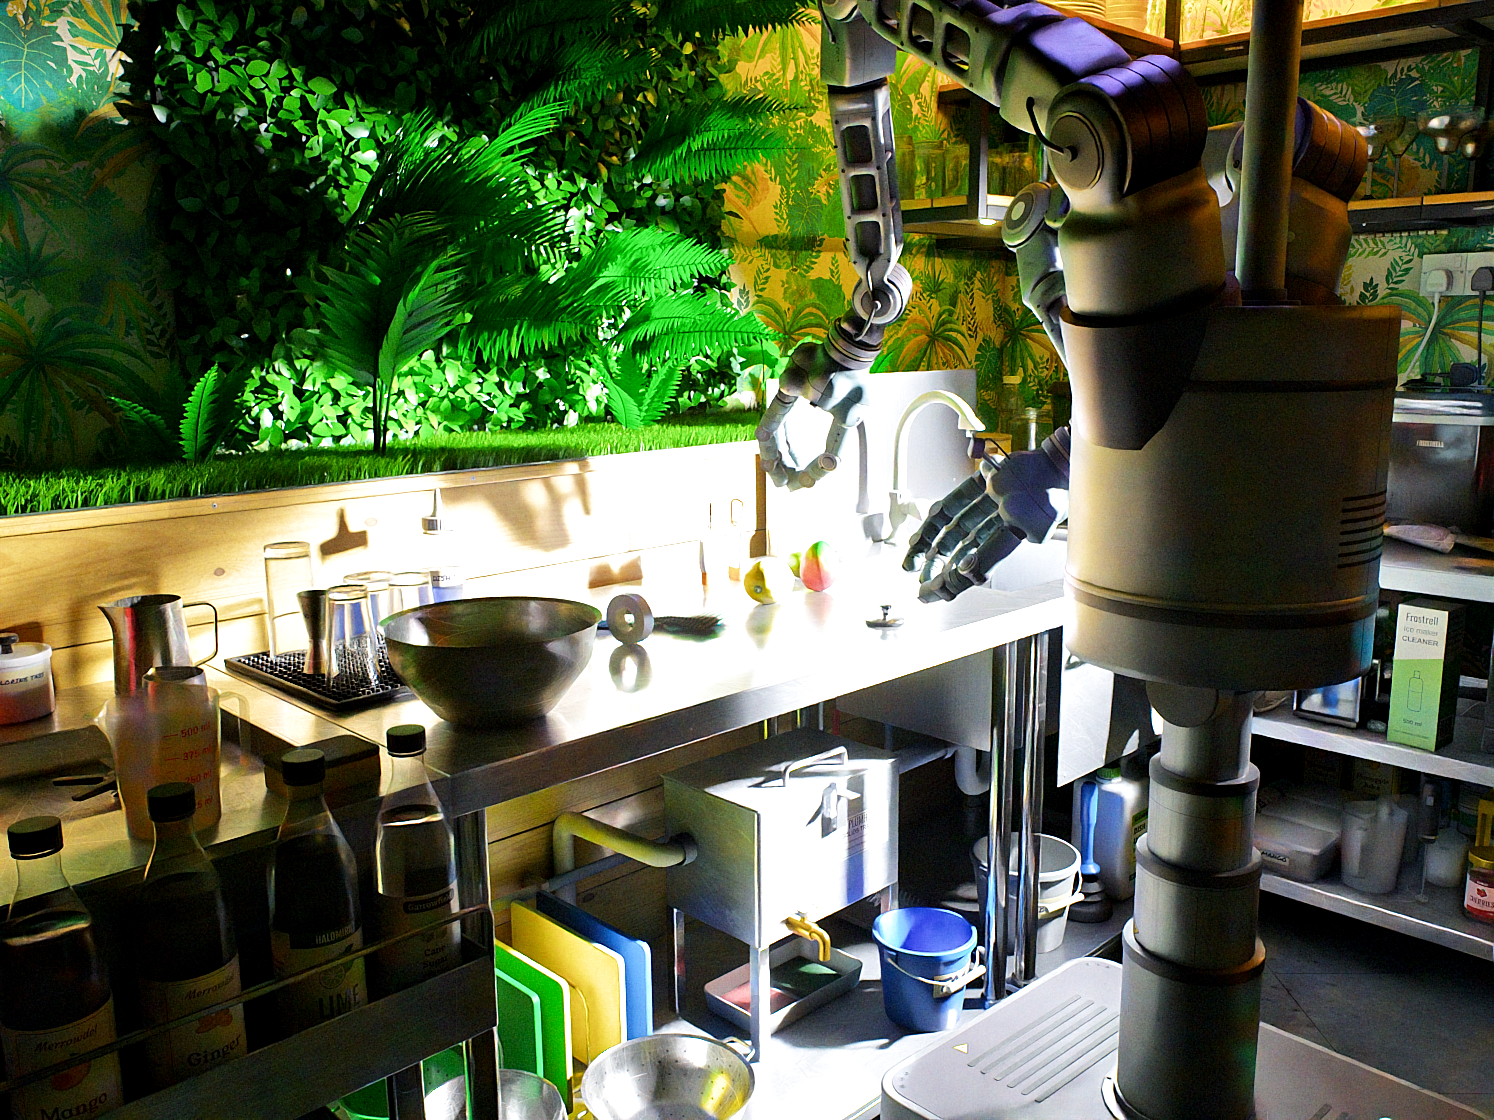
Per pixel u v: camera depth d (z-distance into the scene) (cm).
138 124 186.7
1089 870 240.1
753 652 170.0
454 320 222.6
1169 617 136.6
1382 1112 161.4
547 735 136.4
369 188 194.8
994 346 346.2
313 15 201.0
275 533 174.9
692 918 243.4
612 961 184.3
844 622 186.6
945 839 278.4
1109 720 219.5
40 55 176.6
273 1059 103.1
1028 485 171.3
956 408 242.4
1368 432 132.6
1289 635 133.9
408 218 172.5
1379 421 133.8
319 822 115.1
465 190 181.7
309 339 204.6
